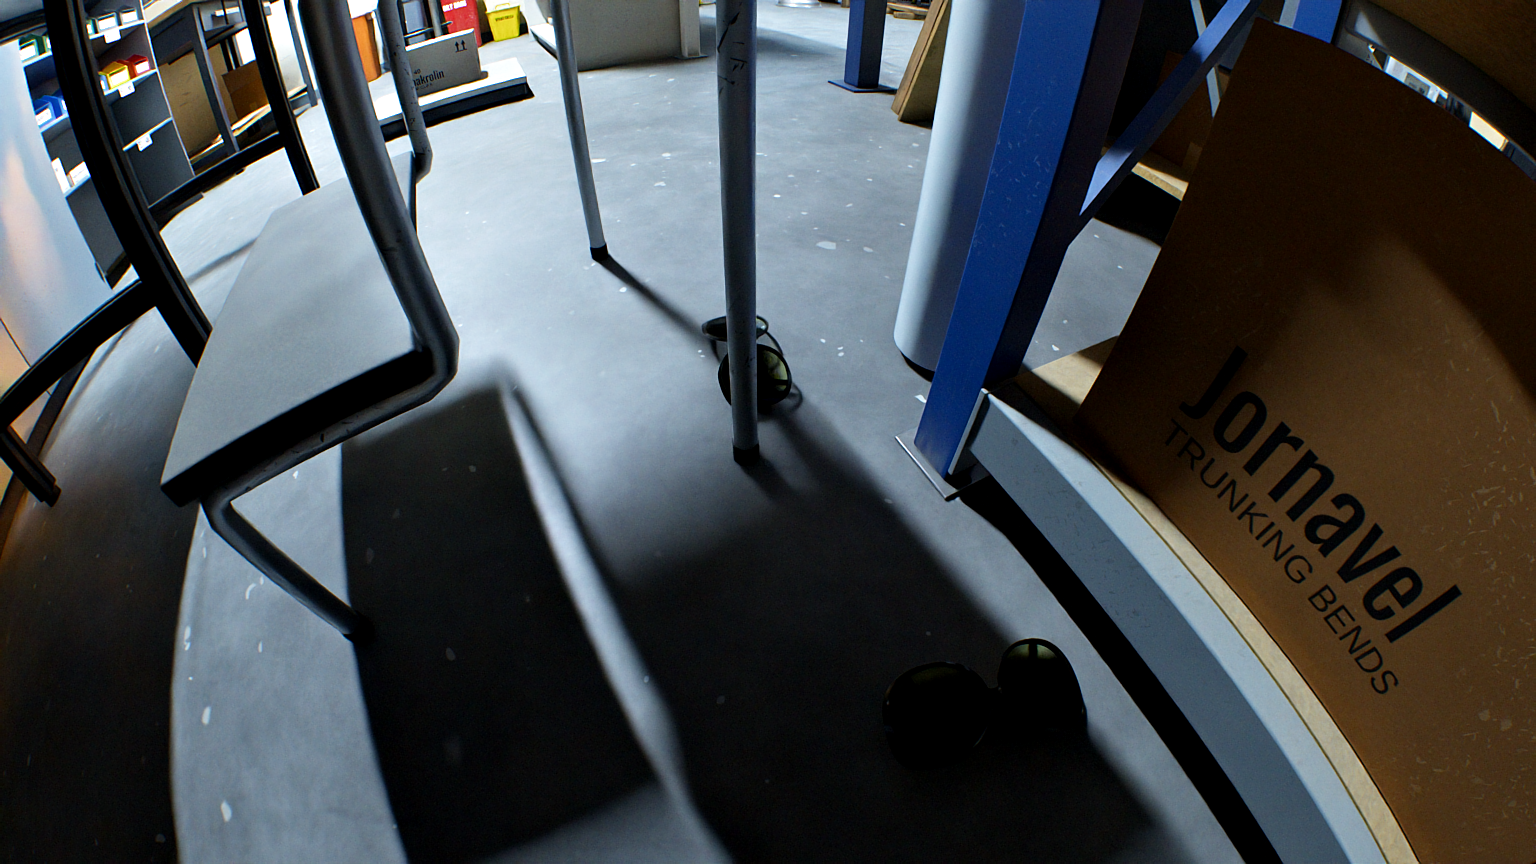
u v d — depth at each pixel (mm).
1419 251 120
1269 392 220
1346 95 122
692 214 802
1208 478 272
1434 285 118
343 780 271
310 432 223
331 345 241
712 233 759
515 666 351
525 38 2756
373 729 302
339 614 314
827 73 1578
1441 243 108
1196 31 835
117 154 250
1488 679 102
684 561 417
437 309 235
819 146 1035
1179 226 236
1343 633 198
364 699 315
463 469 465
